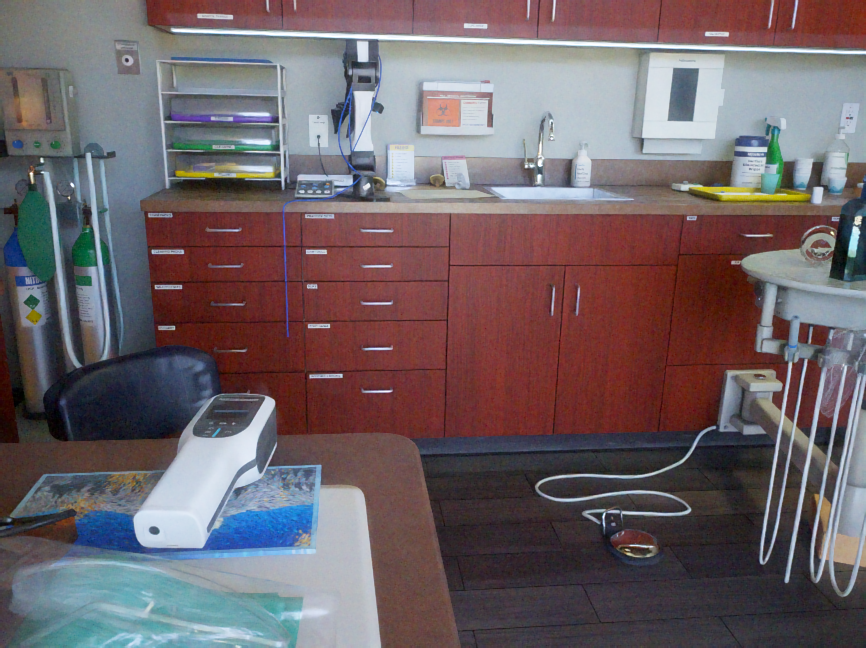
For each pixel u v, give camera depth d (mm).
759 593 1931
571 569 2012
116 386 1310
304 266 2332
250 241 2291
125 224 2784
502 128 2840
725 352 2583
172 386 1385
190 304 2325
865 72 2938
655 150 2864
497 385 2521
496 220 2359
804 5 2514
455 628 486
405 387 2486
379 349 2402
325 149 2788
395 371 2465
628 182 2940
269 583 524
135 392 1337
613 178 2929
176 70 2630
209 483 535
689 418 2641
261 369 2411
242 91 2672
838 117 2977
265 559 551
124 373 1323
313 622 486
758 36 2526
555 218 2379
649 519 2267
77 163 2514
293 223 2290
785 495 2430
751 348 2590
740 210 2410
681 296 2505
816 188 2477
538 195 2785
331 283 2357
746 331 2569
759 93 2914
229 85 2688
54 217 2307
